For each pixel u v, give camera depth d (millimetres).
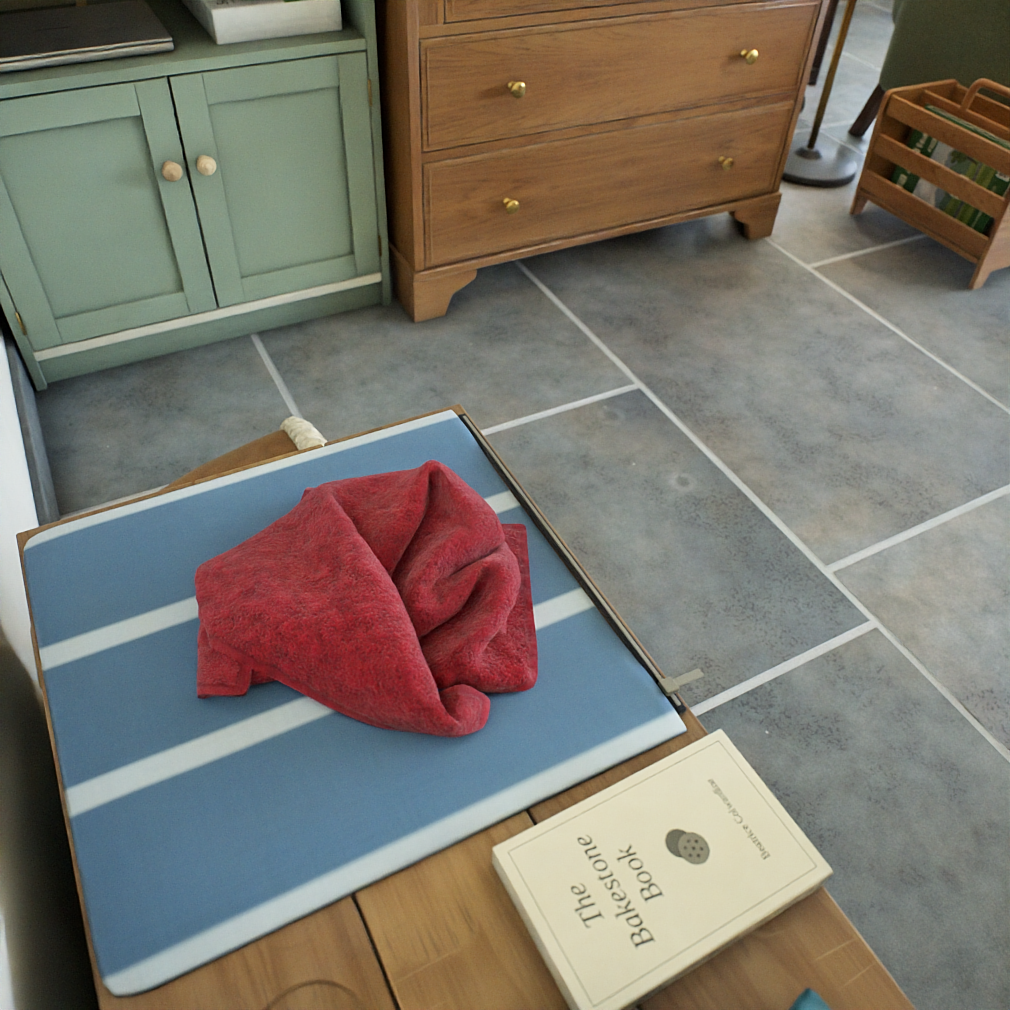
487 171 1597
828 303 1863
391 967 494
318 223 1593
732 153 1851
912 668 1192
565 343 1710
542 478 1431
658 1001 487
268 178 1493
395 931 508
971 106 2010
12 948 507
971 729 1126
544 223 1738
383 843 539
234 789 565
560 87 1554
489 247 1713
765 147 1885
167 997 476
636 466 1463
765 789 559
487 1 1388
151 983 479
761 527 1374
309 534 673
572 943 487
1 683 697
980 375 1699
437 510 699
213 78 1339
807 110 2676
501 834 553
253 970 489
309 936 503
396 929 509
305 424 1260
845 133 2557
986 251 1865
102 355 1569
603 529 1355
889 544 1361
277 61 1373
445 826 549
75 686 614
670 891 510
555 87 1549
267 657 606
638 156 1738
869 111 2471
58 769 570
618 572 1294
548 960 491
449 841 545
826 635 1227
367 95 1472
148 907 506
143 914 503
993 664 1202
